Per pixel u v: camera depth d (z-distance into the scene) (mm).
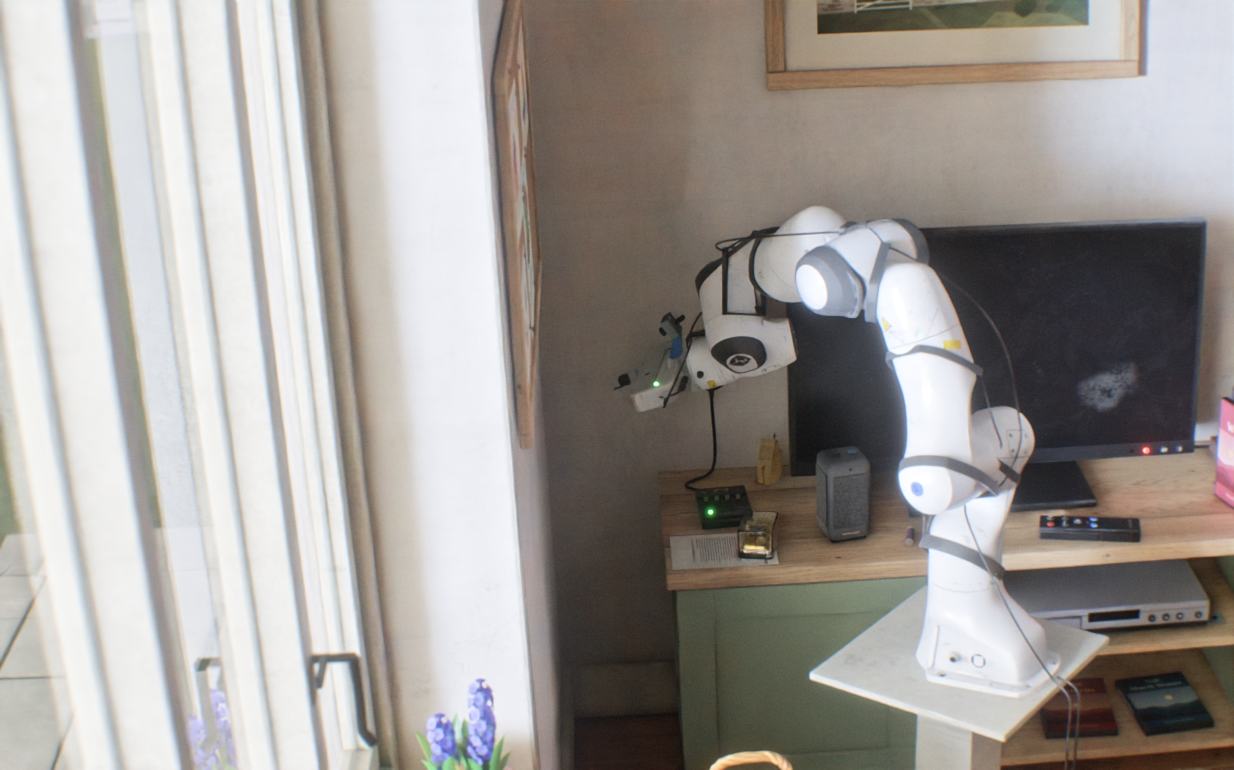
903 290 2904
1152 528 3453
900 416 3561
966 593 2991
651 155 3568
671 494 3699
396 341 2625
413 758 2865
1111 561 3406
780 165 3576
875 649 3128
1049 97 3529
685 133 3553
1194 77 3514
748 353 3322
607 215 3609
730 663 3483
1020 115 3542
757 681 3497
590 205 3602
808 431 3570
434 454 2685
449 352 2631
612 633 3928
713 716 3514
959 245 3442
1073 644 3099
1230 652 3675
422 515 2719
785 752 3553
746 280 3353
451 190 2548
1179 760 3690
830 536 3471
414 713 2836
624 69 3508
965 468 2876
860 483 3438
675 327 3436
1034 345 3512
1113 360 3523
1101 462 3717
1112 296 3478
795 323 3494
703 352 3422
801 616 3449
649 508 3828
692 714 3512
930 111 3539
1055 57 3487
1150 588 3566
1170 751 3721
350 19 2464
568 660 3950
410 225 2565
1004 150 3567
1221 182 3589
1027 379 3536
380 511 2717
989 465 2912
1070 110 3539
